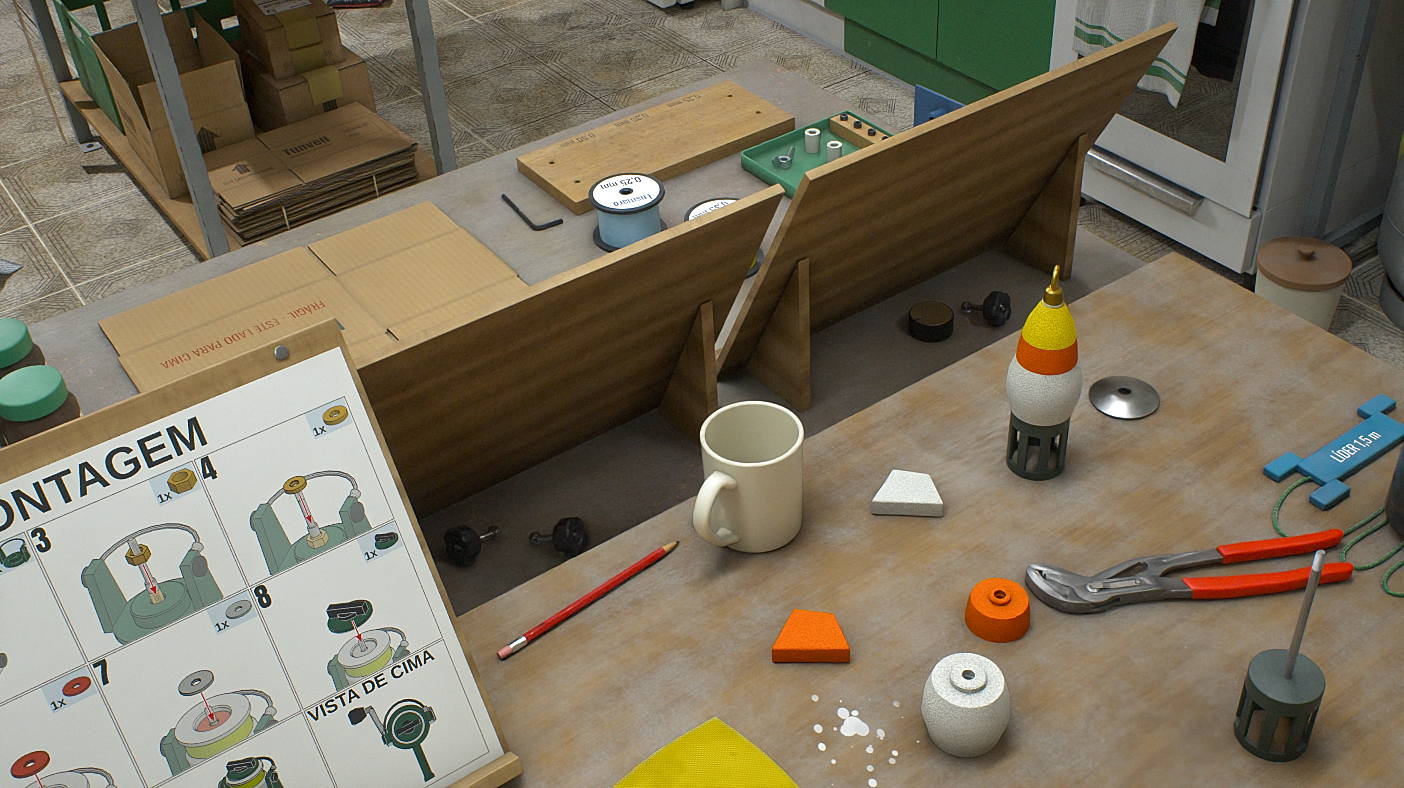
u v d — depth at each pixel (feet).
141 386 4.855
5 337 4.510
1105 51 4.304
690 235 3.684
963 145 4.235
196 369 4.913
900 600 3.672
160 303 5.243
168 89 8.605
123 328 5.130
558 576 3.805
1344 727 3.293
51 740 2.842
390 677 3.163
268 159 9.895
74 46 11.102
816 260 4.345
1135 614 3.593
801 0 12.783
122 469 2.879
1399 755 3.225
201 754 2.980
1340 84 8.418
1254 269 9.214
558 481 4.401
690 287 3.969
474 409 3.834
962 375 4.379
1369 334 9.091
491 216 5.643
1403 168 8.751
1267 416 4.154
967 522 3.881
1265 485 3.931
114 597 2.884
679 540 3.886
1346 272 8.638
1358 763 3.215
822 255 4.338
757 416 3.847
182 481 2.934
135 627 2.906
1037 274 5.129
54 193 11.426
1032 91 4.186
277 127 10.509
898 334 4.895
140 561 2.904
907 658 3.522
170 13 10.674
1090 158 9.679
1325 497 3.843
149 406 2.899
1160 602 3.620
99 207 11.213
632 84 12.374
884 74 12.223
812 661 3.520
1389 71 9.003
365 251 5.445
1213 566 3.706
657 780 3.276
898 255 4.733
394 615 3.160
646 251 3.616
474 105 12.226
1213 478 3.963
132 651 2.906
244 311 5.174
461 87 12.506
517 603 3.736
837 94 12.026
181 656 2.951
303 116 10.358
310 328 3.043
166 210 10.004
